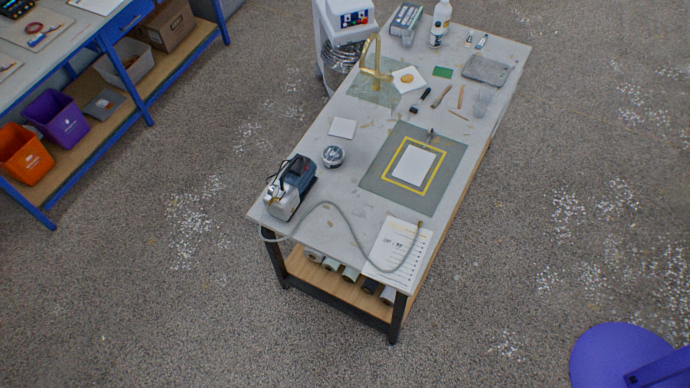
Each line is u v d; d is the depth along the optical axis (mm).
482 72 2528
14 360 2697
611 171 3230
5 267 2999
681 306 2739
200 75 3824
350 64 3011
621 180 3191
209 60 3910
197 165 3363
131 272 2955
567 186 3180
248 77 3796
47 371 2660
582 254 2924
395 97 2479
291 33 4050
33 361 2691
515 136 3409
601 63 3756
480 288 2832
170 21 3553
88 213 3186
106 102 3425
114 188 3284
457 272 2889
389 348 2668
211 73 3832
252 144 3445
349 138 2342
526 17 4063
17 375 2654
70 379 2634
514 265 2901
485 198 3151
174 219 3142
